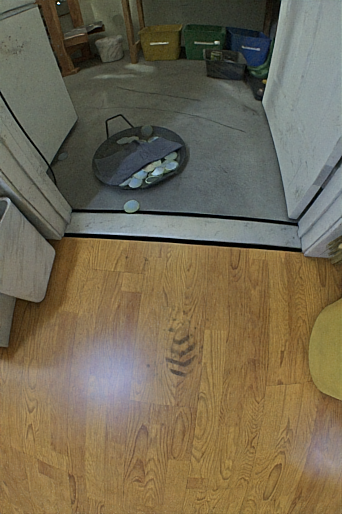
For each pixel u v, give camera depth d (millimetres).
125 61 1453
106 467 438
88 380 560
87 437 482
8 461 395
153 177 818
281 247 697
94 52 1627
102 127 997
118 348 599
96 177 852
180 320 626
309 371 537
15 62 435
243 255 694
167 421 509
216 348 589
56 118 818
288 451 433
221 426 495
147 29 1307
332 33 258
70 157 919
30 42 444
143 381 559
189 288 661
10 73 442
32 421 490
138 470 437
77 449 461
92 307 648
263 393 526
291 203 706
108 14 1188
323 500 293
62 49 1173
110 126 995
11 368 563
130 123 916
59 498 351
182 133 937
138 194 804
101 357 588
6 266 463
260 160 857
